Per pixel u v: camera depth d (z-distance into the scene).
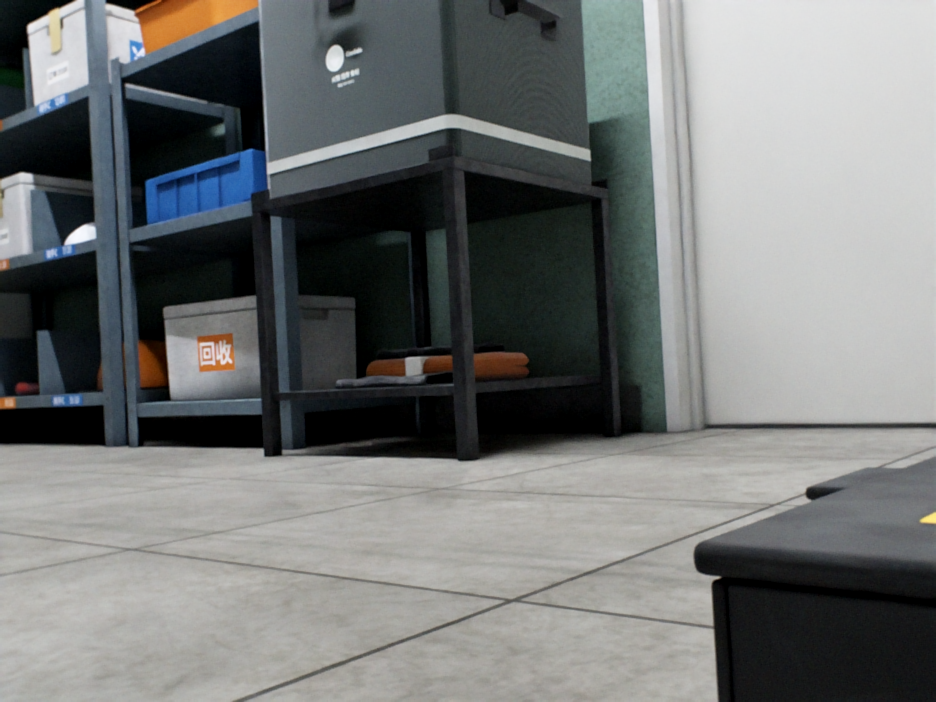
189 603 0.606
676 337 1.827
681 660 0.439
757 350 1.807
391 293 2.284
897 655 0.196
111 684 0.449
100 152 2.298
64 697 0.434
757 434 1.671
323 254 2.428
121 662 0.484
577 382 1.738
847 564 0.200
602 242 1.788
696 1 1.868
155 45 2.239
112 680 0.455
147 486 1.338
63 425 3.234
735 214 1.828
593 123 1.927
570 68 1.753
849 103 1.693
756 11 1.794
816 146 1.730
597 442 1.680
